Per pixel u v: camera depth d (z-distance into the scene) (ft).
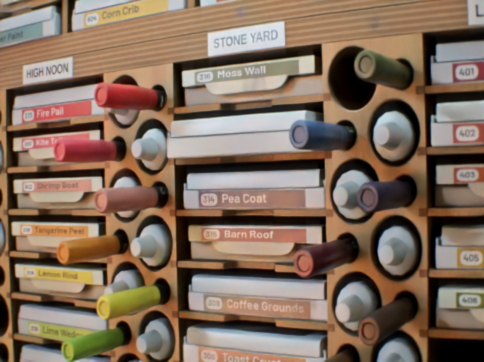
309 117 1.254
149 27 1.452
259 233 1.339
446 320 1.164
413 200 1.189
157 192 1.415
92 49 1.533
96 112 1.540
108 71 1.510
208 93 1.408
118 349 1.507
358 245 1.245
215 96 1.400
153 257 1.434
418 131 1.208
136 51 1.470
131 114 1.478
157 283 1.464
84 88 1.559
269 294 1.339
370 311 1.210
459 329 1.155
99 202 1.299
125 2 1.487
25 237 1.679
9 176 1.690
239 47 1.342
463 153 1.147
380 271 1.220
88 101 1.551
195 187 1.412
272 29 1.306
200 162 1.396
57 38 1.588
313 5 1.265
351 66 1.323
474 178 1.134
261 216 1.651
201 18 1.387
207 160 1.388
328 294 1.259
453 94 1.185
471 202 1.156
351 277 1.304
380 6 1.202
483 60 1.123
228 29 1.356
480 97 1.235
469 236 1.140
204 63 1.444
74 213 1.570
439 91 1.155
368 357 1.222
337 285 1.260
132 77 1.478
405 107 1.303
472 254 1.137
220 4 1.364
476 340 1.481
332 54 1.248
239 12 1.343
